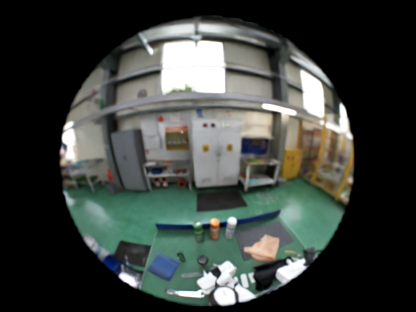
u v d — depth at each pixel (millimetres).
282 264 227
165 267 398
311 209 1459
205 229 729
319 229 940
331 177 1658
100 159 2417
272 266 284
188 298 224
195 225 564
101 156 2474
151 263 401
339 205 1153
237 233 670
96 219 1222
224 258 482
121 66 1643
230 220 595
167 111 2331
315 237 846
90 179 2113
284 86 1867
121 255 542
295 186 2447
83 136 2119
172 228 704
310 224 1132
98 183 2629
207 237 655
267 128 2713
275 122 2586
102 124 1774
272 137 2557
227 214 1797
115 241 967
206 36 1572
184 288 283
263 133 2755
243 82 2230
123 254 562
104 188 2393
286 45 1112
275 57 1701
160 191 2563
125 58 1559
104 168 2613
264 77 2165
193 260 472
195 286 301
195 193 2514
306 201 1741
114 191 2201
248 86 2275
